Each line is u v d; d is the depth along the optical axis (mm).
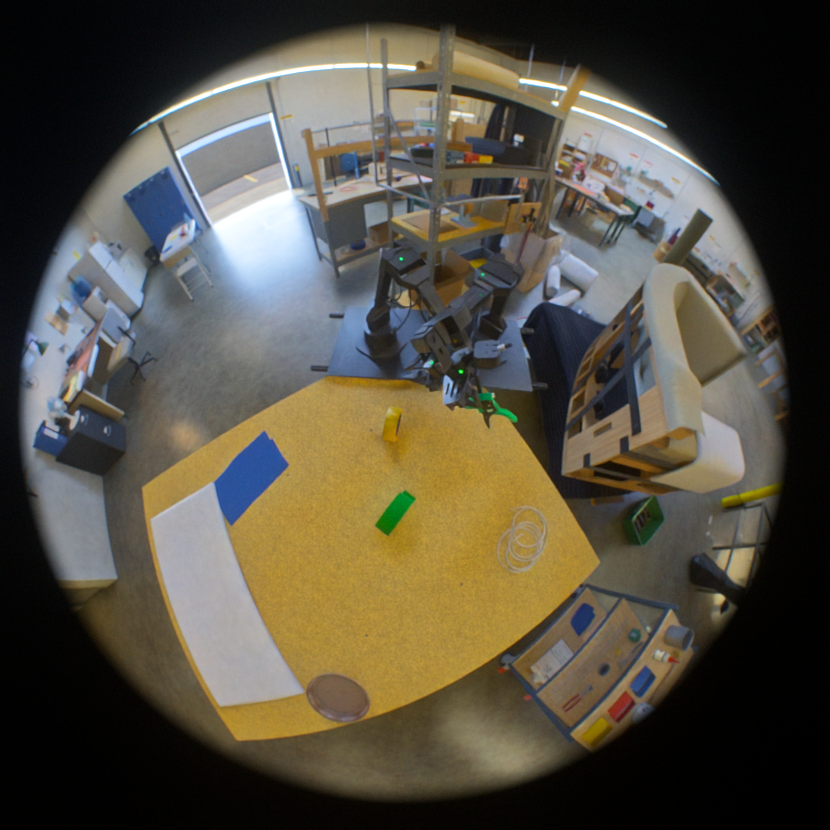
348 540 663
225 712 336
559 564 608
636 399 690
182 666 860
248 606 537
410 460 769
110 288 2034
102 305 1908
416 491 727
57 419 999
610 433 816
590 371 1171
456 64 409
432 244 1263
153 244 3285
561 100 610
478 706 903
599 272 2872
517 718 812
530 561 622
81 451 1150
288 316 2309
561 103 626
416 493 725
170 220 3051
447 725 839
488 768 581
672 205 3105
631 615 716
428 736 795
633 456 702
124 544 1244
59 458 928
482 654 501
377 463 765
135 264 2833
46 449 778
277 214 3770
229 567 586
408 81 520
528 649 960
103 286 1903
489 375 871
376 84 2999
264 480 732
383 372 877
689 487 675
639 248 3782
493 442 790
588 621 974
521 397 1885
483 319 807
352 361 900
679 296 982
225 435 802
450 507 705
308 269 2682
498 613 558
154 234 2986
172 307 2619
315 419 830
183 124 1668
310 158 1283
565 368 1416
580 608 1025
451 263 1911
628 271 3052
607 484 1073
